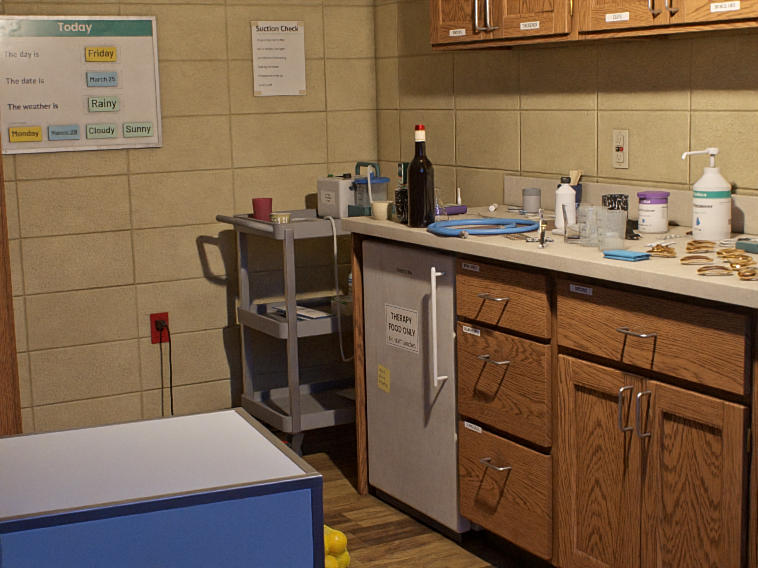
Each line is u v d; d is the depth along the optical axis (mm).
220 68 4660
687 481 2687
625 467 2855
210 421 2398
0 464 2152
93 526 1915
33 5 4303
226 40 4657
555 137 3976
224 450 2201
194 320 4738
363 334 4010
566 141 3928
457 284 3419
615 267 2771
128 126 4497
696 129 3413
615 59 3681
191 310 4727
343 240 5002
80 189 4464
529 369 3155
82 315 4526
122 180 4534
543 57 3989
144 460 2154
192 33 4590
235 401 4863
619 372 2841
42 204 4405
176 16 4553
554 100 3961
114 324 4588
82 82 4406
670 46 3470
